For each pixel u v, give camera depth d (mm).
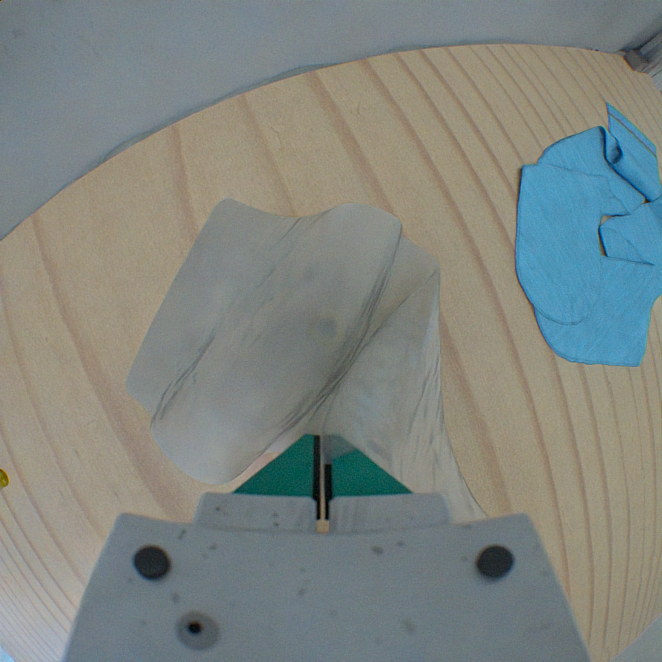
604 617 243
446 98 238
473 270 235
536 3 180
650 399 248
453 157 237
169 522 51
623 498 244
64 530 207
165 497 216
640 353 234
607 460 242
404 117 235
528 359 237
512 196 239
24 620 192
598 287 240
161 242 220
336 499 71
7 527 200
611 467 243
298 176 228
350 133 231
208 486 219
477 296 235
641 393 247
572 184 227
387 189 232
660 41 193
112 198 218
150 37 134
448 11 193
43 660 188
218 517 64
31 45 85
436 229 234
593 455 241
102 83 149
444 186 235
